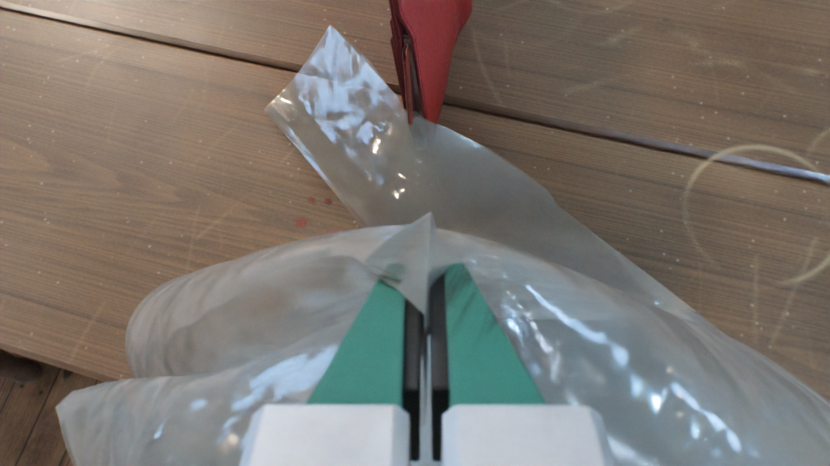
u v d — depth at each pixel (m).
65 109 0.416
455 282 0.099
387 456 0.070
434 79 0.344
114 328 0.366
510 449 0.071
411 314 0.094
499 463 0.069
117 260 0.379
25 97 0.421
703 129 0.369
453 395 0.080
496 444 0.071
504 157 0.375
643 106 0.377
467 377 0.083
